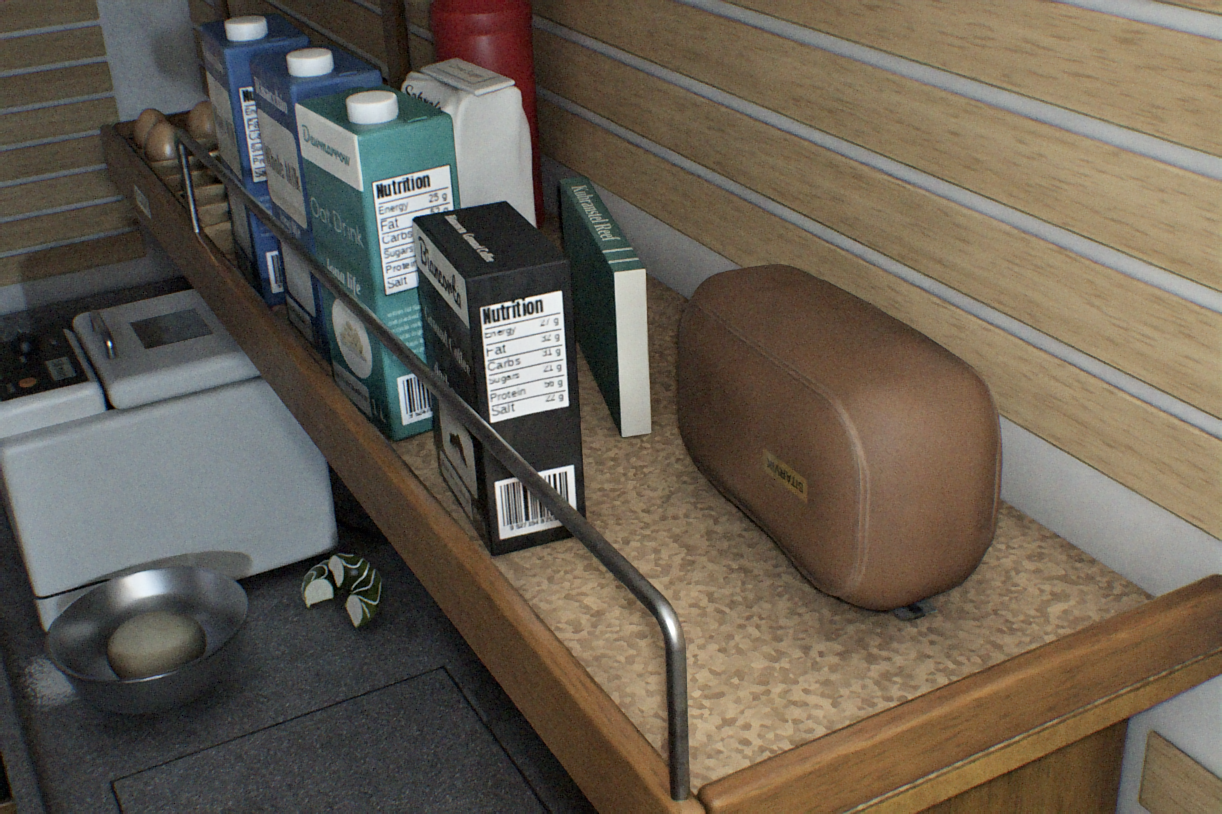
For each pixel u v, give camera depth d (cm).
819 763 58.7
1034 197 73.5
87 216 249.0
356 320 90.4
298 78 93.7
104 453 167.0
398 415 90.3
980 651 70.0
